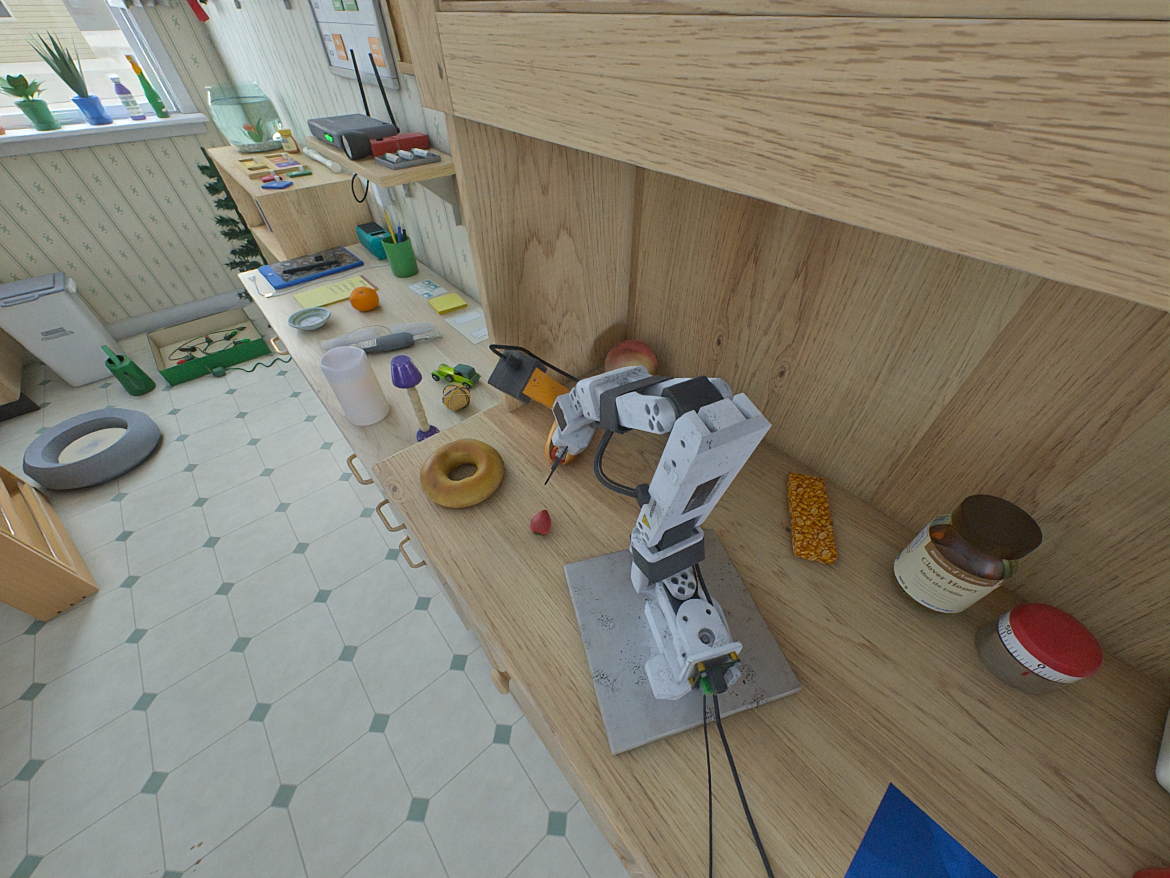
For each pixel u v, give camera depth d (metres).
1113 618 0.394
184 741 1.092
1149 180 0.119
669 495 0.273
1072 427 0.353
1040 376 0.353
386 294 1.179
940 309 0.383
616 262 0.626
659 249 0.591
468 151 0.419
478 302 1.150
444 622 1.301
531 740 1.091
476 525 0.511
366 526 1.541
